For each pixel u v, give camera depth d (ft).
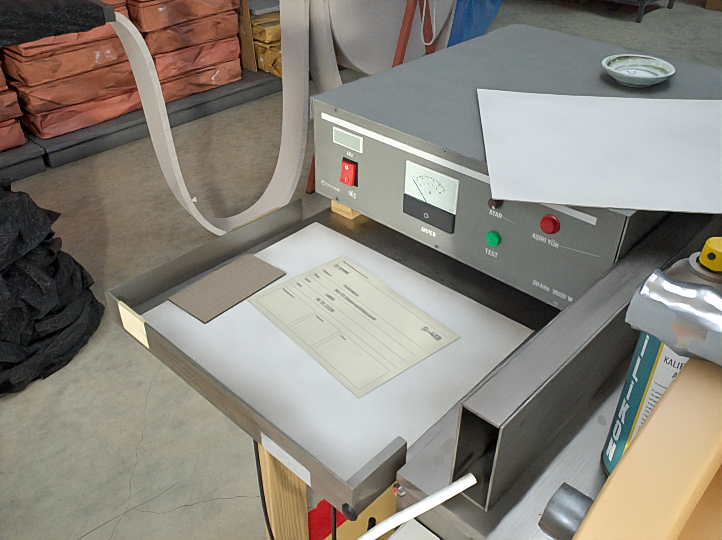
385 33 7.563
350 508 1.839
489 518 1.799
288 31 7.095
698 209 2.155
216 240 2.806
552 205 2.316
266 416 2.170
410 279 2.787
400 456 1.942
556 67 3.284
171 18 9.687
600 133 2.634
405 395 2.250
